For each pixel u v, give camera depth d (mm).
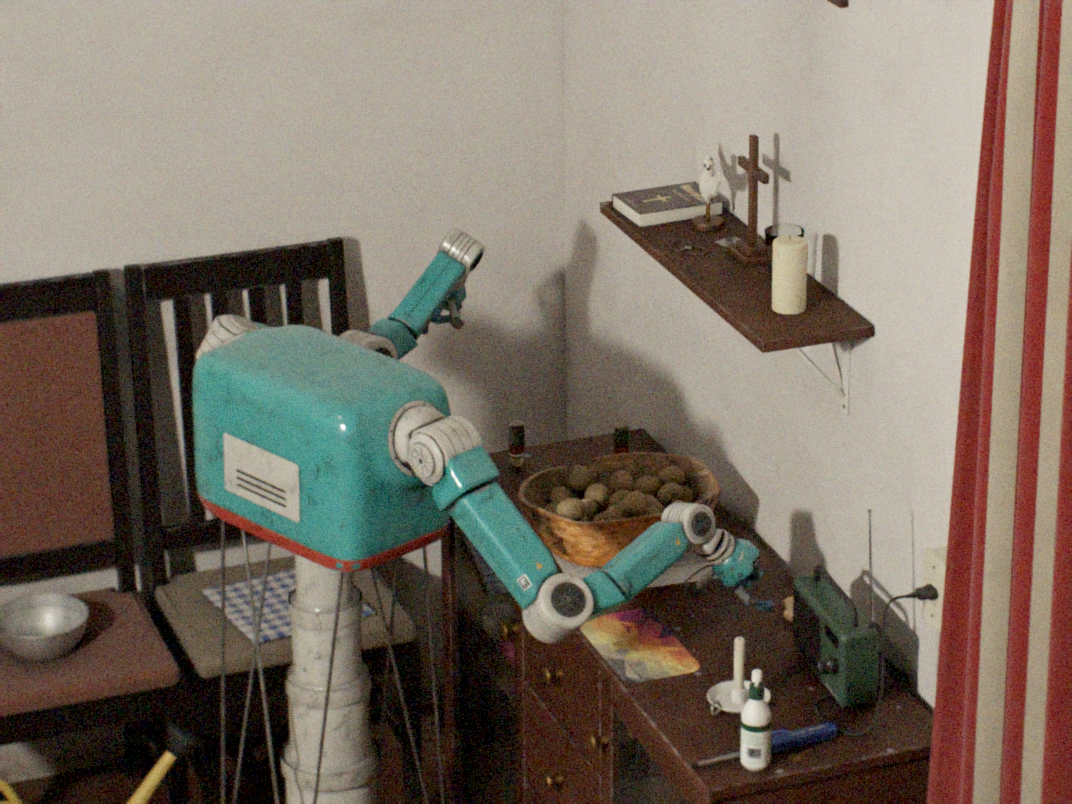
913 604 5146
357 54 6190
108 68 6004
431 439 5055
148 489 6202
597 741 5262
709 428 5884
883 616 4951
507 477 5916
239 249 6231
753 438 5690
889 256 5056
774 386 5567
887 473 5173
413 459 5086
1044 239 4378
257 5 6077
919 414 5029
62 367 6073
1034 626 4587
